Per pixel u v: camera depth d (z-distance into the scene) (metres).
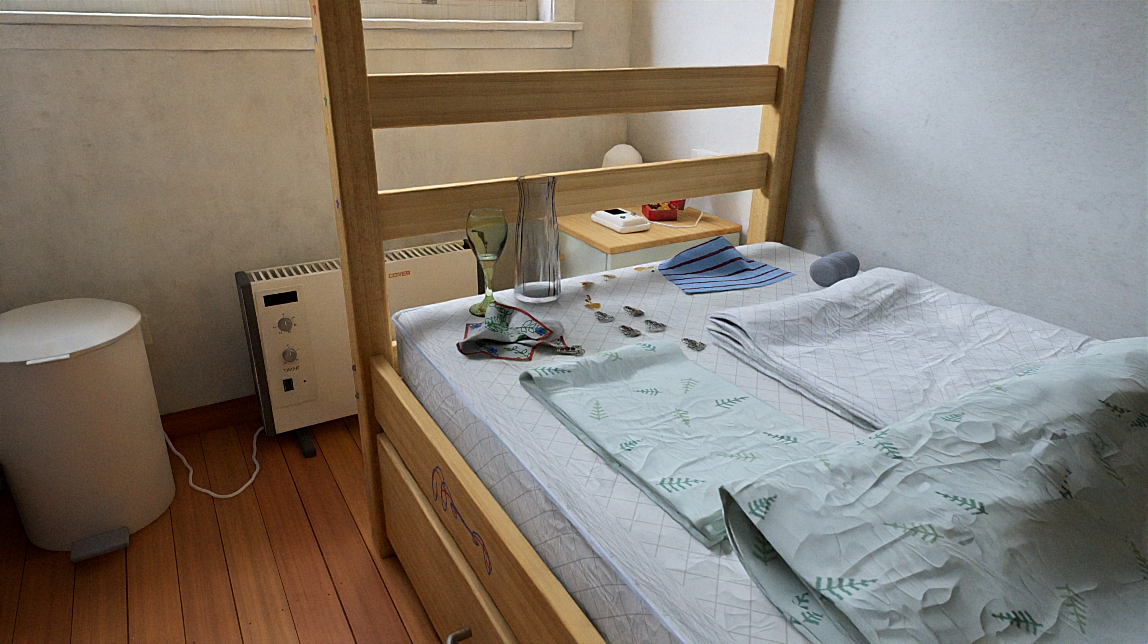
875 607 0.534
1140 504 0.661
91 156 1.473
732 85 1.443
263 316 1.558
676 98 1.382
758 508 0.617
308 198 1.720
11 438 1.277
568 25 1.877
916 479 0.650
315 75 1.636
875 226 1.451
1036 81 1.149
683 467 0.746
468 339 1.018
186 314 1.668
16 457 1.293
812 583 0.559
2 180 1.413
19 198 1.436
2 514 1.478
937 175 1.319
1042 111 1.150
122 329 1.328
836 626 0.563
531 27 1.827
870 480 0.646
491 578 0.857
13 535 1.421
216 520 1.468
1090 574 0.589
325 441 1.740
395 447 1.162
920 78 1.313
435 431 0.997
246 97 1.580
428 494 1.037
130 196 1.531
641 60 2.003
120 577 1.320
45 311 1.353
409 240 1.888
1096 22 1.067
